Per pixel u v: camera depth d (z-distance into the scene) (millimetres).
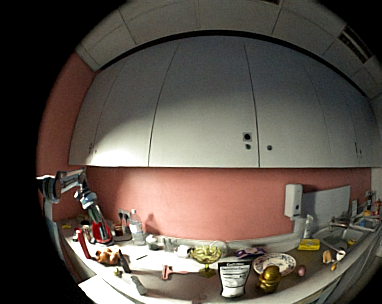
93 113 554
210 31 687
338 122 606
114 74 597
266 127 571
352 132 610
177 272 462
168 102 570
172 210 831
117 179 832
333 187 889
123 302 111
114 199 811
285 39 603
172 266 522
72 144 517
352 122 623
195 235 818
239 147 557
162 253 640
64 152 434
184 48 624
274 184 874
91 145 529
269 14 368
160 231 808
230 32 703
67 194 453
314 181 887
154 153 541
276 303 234
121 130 547
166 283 364
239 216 843
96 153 526
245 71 607
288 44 721
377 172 783
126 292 188
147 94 574
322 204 853
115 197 814
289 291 285
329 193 866
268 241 810
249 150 557
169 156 543
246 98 584
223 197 854
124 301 120
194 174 863
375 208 602
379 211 467
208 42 637
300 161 561
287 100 596
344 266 247
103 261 282
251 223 840
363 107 681
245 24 531
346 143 593
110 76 595
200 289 367
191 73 594
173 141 550
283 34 552
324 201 856
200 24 532
